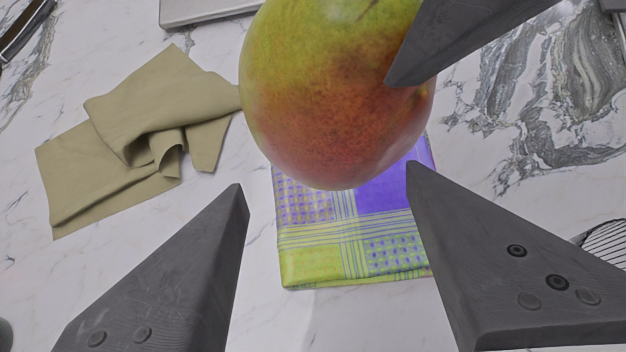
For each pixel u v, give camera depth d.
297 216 0.367
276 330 0.340
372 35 0.137
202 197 0.406
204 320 0.100
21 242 0.410
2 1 0.598
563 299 0.083
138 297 0.105
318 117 0.160
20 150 0.465
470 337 0.087
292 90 0.157
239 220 0.144
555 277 0.087
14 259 0.402
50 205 0.420
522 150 0.383
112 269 0.384
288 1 0.150
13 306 0.380
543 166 0.374
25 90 0.508
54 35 0.548
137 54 0.510
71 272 0.388
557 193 0.361
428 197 0.123
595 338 0.081
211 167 0.411
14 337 0.367
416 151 0.379
